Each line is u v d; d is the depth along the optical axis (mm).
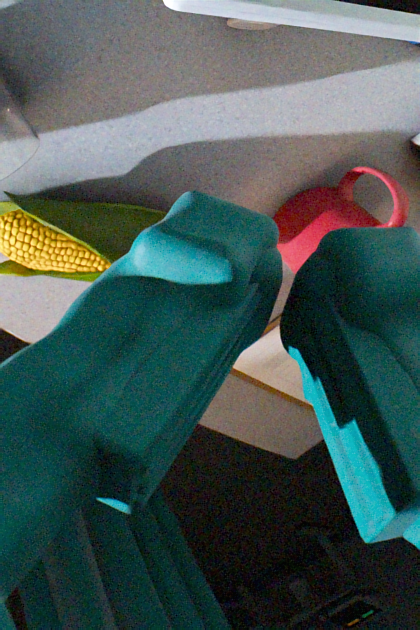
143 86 351
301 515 2390
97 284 61
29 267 301
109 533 696
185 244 62
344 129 439
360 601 1932
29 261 294
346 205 416
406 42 442
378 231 71
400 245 69
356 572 2418
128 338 53
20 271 298
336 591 2338
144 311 57
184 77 363
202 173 391
